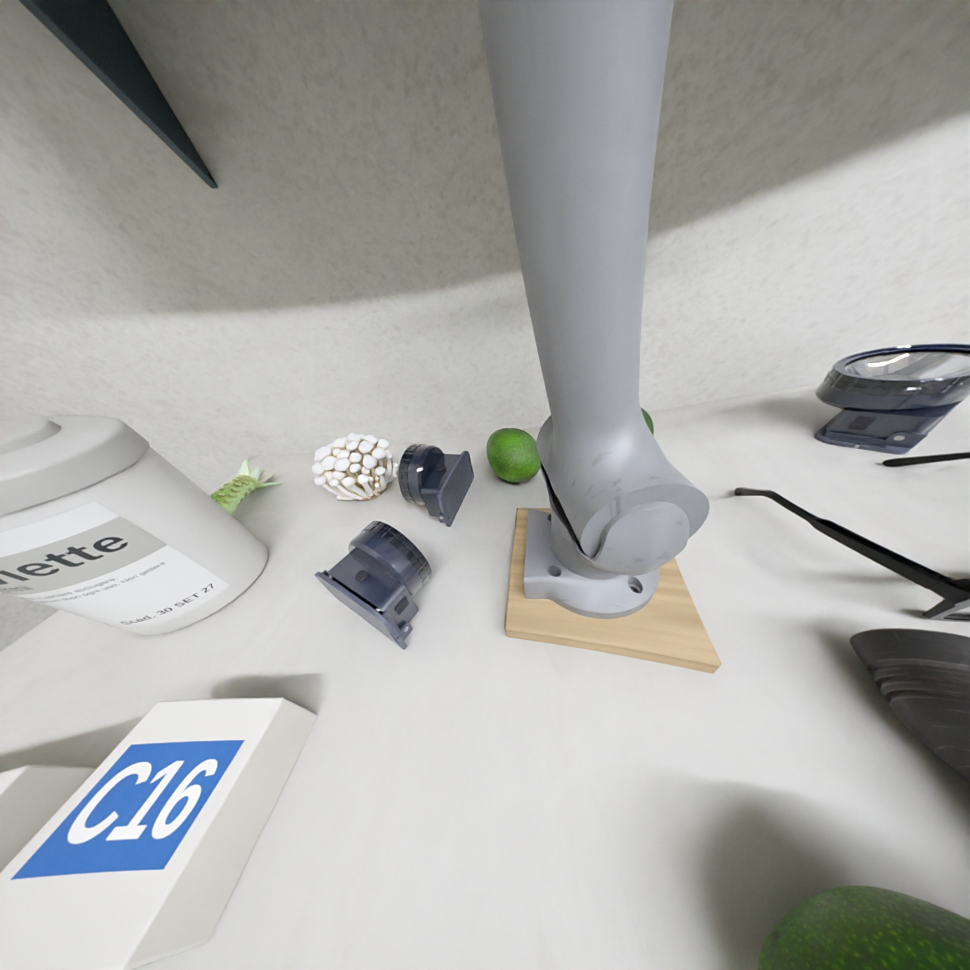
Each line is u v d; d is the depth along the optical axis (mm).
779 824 180
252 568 341
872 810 183
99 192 368
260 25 297
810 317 406
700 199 339
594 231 108
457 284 380
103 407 527
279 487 483
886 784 189
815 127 320
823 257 372
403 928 174
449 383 459
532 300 131
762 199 342
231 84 315
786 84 306
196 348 454
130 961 159
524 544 302
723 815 182
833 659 225
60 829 192
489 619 268
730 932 163
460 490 379
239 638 300
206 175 343
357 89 307
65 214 383
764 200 343
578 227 107
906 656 194
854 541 245
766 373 445
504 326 406
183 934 175
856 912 137
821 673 220
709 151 322
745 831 179
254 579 343
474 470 439
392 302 396
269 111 319
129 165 353
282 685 261
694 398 467
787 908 166
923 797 187
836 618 241
